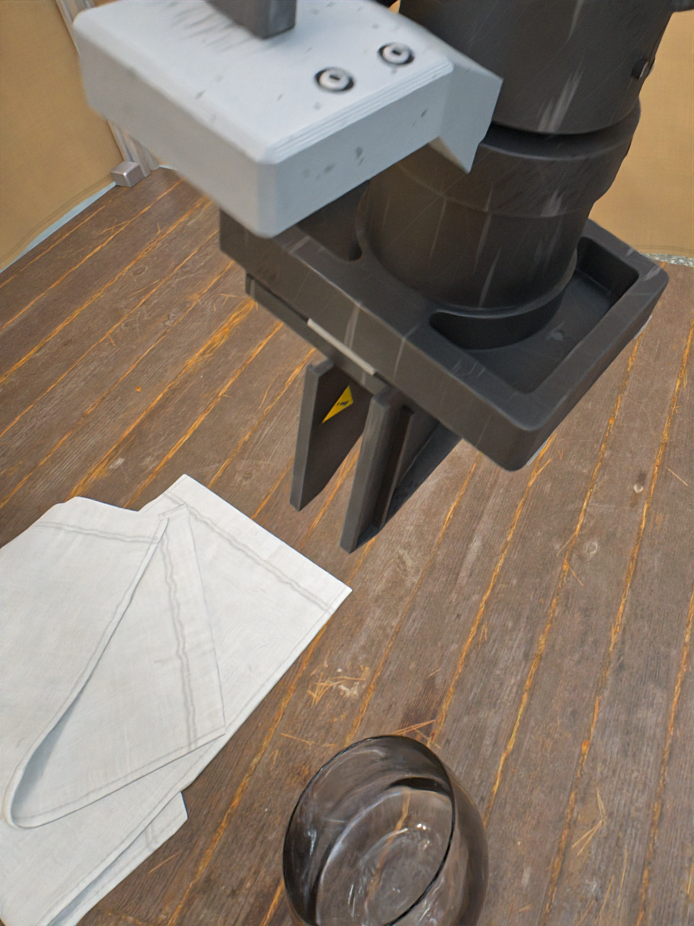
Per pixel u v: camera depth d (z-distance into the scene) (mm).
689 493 540
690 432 580
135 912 362
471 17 148
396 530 512
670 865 382
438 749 416
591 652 457
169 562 486
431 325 196
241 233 198
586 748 419
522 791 403
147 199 773
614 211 708
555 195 174
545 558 501
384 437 216
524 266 191
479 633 463
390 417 211
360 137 110
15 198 697
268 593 475
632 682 445
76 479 533
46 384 594
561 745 420
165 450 553
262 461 548
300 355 624
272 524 512
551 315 219
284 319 214
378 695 436
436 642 459
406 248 188
